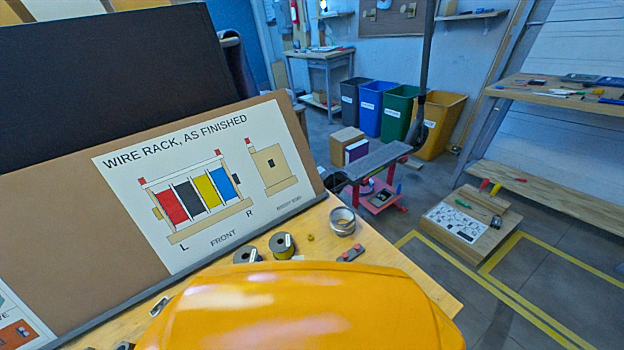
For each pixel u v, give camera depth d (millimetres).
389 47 2178
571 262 1165
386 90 2117
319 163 2282
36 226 373
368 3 2134
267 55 4387
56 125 416
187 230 472
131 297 440
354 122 2713
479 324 1010
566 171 1423
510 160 1669
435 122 1772
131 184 423
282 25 3473
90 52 391
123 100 450
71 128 430
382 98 2211
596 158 1285
